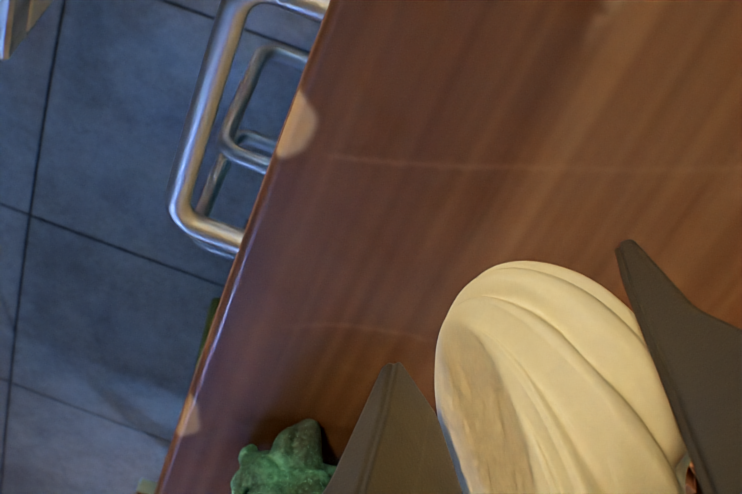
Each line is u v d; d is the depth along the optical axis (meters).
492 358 0.134
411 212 0.234
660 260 0.232
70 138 1.262
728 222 0.222
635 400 0.130
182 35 1.136
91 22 1.140
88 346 1.533
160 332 1.483
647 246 0.230
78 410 1.652
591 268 0.237
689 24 0.191
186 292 1.417
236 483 0.279
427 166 0.225
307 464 0.282
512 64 0.204
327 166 0.229
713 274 0.233
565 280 0.137
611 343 0.130
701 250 0.229
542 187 0.224
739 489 0.083
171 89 1.189
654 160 0.214
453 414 0.156
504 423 0.134
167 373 1.545
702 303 0.239
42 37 1.163
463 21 0.200
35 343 1.551
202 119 0.352
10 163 1.305
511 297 0.140
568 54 0.201
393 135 0.221
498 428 0.138
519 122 0.214
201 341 1.371
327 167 0.229
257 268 0.254
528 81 0.206
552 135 0.214
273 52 0.654
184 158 0.365
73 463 1.766
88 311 1.478
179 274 1.395
